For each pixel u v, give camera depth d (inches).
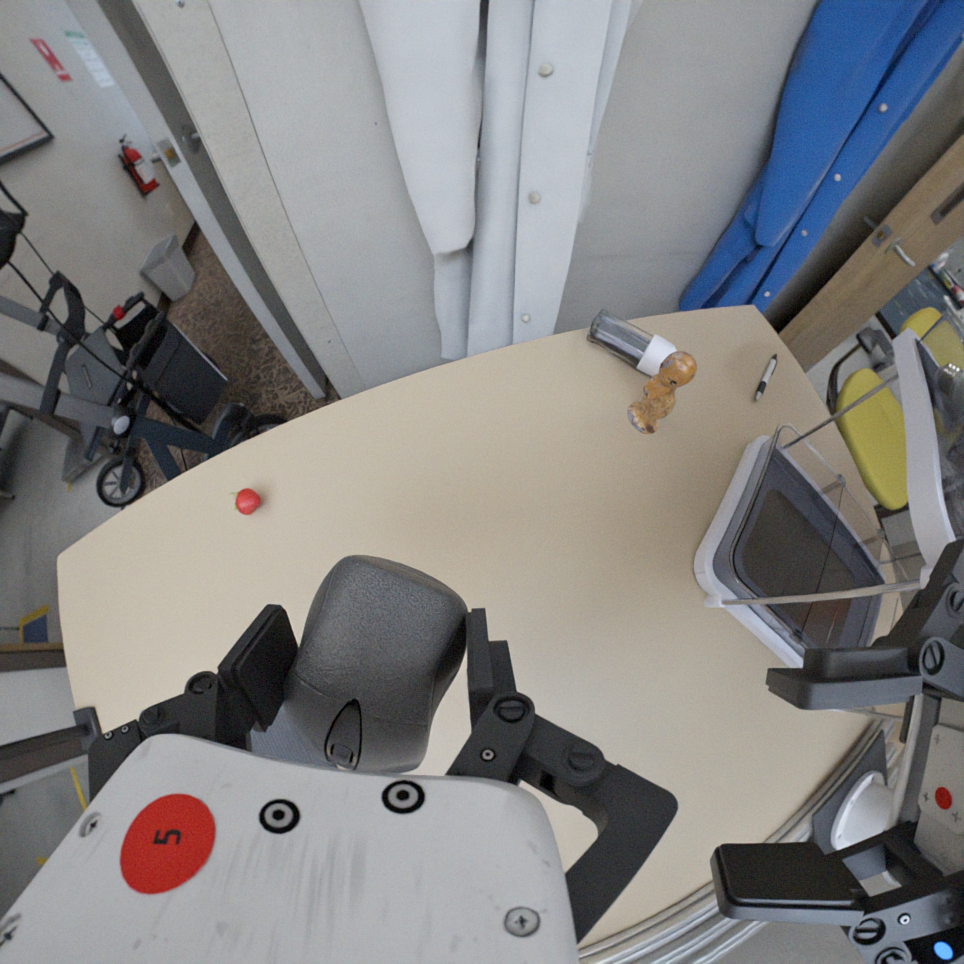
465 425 13.26
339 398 46.19
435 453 12.82
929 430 3.46
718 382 15.04
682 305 26.16
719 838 8.23
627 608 11.49
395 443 12.85
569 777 2.37
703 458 13.58
